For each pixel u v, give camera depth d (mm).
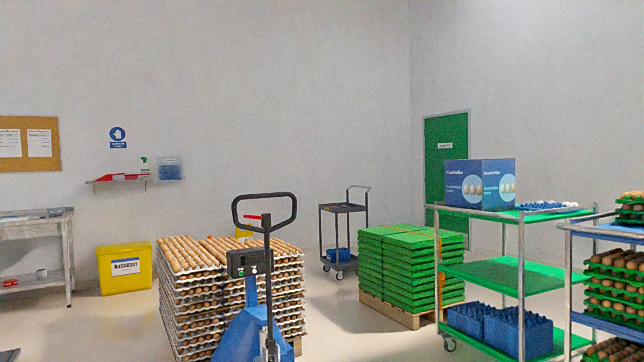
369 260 3662
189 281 2452
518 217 2163
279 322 2755
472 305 2841
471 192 2545
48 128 4304
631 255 1839
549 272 2606
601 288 1812
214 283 2516
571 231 1873
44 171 4297
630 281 1715
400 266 3266
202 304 2510
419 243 3170
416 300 3186
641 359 1821
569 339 1898
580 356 2421
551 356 2341
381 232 3614
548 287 2314
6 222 3643
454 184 2671
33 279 3988
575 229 1736
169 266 2586
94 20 4486
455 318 2720
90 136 4507
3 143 4121
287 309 2782
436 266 2787
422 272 3188
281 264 2736
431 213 6433
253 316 2326
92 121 4512
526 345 2272
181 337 2454
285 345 2657
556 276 2517
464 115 5731
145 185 4742
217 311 2561
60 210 4182
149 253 4418
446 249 3313
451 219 6057
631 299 1731
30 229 3747
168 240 3371
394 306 3399
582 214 2416
